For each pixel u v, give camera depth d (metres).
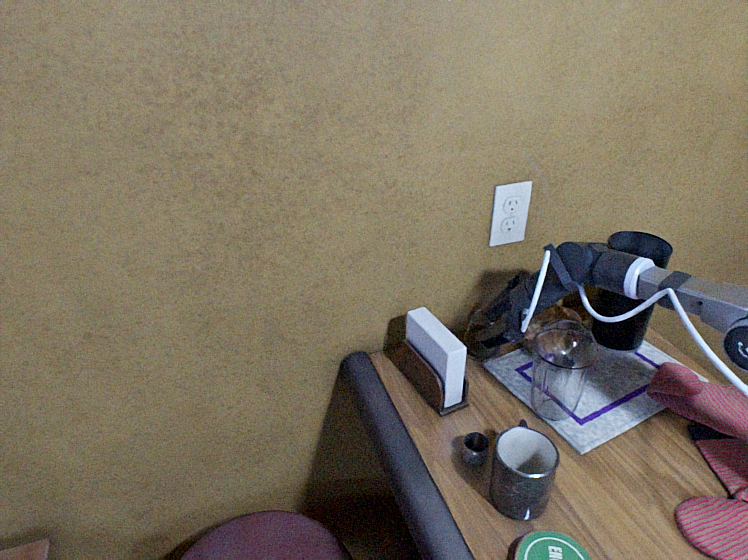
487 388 0.934
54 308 0.779
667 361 0.951
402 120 0.806
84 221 0.731
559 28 0.814
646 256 0.983
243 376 0.951
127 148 0.703
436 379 0.860
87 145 0.686
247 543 0.980
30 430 0.867
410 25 0.740
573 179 0.968
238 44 0.684
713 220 1.147
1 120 0.642
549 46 0.823
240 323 0.894
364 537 1.319
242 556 0.959
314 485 1.161
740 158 1.079
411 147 0.833
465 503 0.747
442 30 0.758
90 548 1.041
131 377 0.878
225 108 0.717
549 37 0.816
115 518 1.022
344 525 1.268
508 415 0.881
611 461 0.802
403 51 0.755
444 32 0.760
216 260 0.823
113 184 0.720
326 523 1.242
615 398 0.904
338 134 0.785
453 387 0.868
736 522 0.701
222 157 0.748
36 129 0.659
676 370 0.924
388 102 0.785
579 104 0.893
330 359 0.996
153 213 0.756
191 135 0.720
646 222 1.084
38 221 0.713
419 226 0.912
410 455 0.802
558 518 0.726
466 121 0.841
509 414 0.883
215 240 0.806
